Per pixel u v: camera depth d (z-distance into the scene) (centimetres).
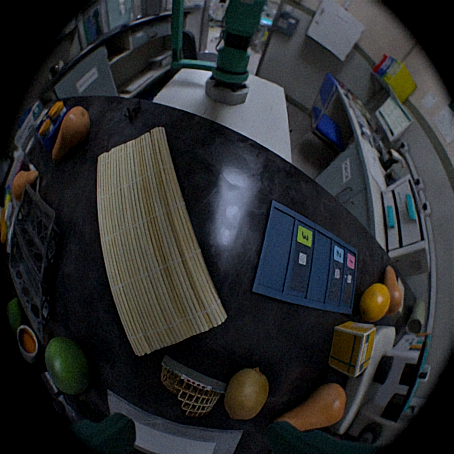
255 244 16.9
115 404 6.6
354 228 22.4
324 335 15.9
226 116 40.5
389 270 20.9
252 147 20.6
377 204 48.2
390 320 20.6
